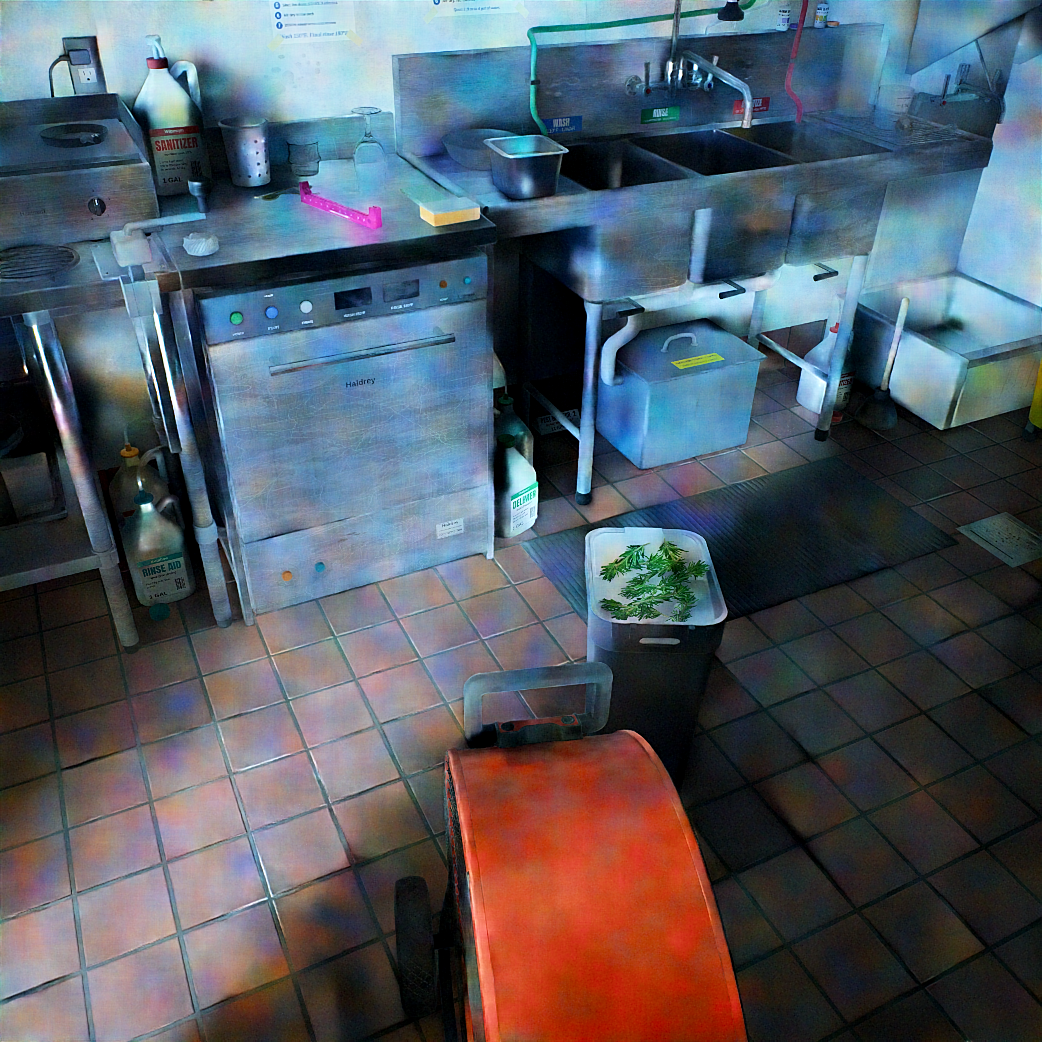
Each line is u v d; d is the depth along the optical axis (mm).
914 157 2602
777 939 1705
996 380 3184
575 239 2424
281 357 2001
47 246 1870
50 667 2234
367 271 1998
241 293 1895
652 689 1694
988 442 3143
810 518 2766
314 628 2357
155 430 2655
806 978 1647
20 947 1672
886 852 1856
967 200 3563
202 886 1774
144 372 2510
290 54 2309
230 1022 1572
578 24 2547
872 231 2738
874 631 2378
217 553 2231
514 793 1039
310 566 2320
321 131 2412
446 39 2449
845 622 2404
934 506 2833
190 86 2159
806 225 2621
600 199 2247
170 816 1900
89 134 2030
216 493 2490
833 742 2081
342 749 2046
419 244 2010
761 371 3536
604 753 1118
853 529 2722
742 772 2011
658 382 2792
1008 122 3382
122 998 1602
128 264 1733
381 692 2184
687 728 1762
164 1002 1597
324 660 2266
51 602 2423
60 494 2218
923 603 2468
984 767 2033
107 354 2490
